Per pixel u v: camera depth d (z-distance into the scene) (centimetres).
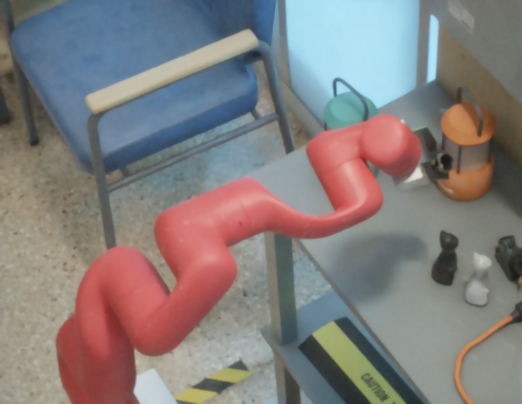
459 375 254.7
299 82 389.3
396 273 268.3
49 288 371.2
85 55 354.5
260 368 354.0
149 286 213.6
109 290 215.8
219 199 213.1
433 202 277.8
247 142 397.2
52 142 400.5
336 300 328.5
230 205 212.7
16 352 360.1
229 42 327.1
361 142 218.3
